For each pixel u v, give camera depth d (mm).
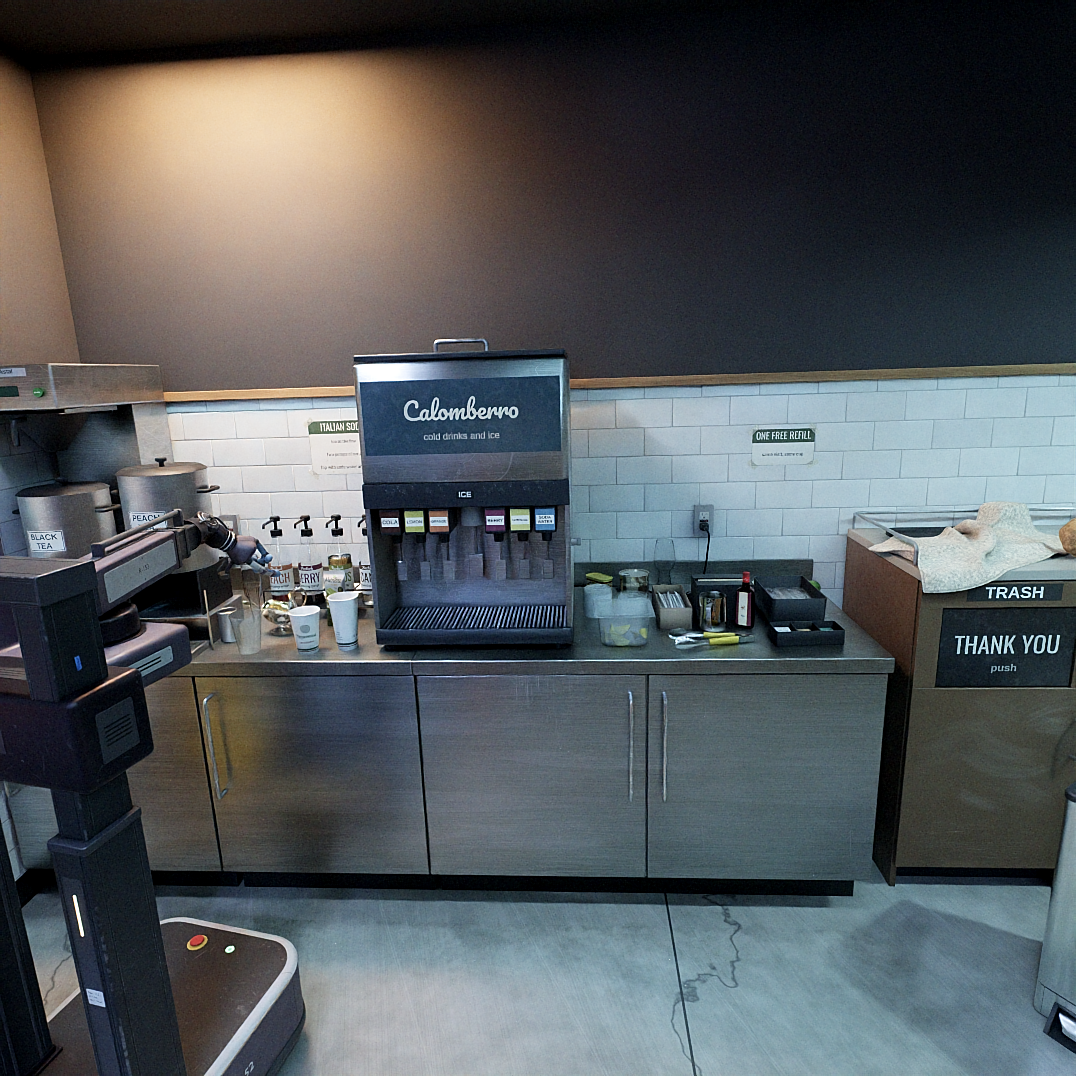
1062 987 1766
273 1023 1661
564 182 2399
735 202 2381
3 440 2284
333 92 2379
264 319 2565
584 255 2449
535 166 2393
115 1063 1289
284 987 1705
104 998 1255
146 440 2462
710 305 2461
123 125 2443
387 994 1949
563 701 2054
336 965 2051
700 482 2605
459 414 1919
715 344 2490
